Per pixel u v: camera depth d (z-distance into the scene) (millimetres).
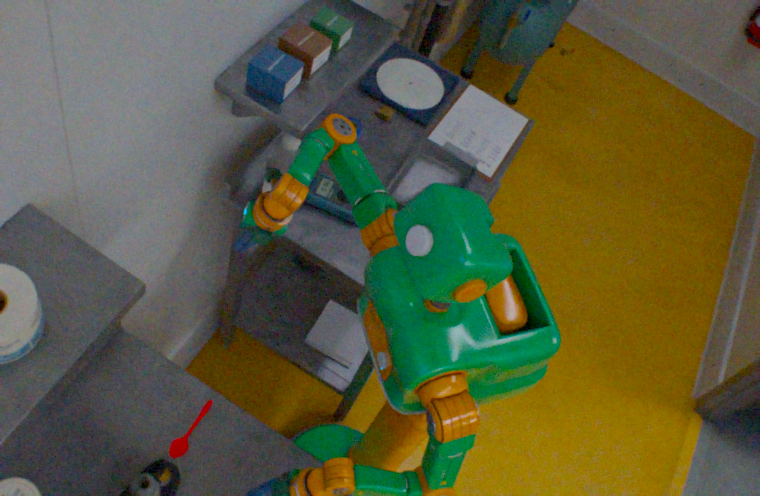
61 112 1041
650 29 3901
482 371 1210
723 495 2655
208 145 1631
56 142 1069
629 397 2799
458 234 965
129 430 1437
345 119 1387
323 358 2292
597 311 2993
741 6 3543
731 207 3575
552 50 3901
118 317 1032
